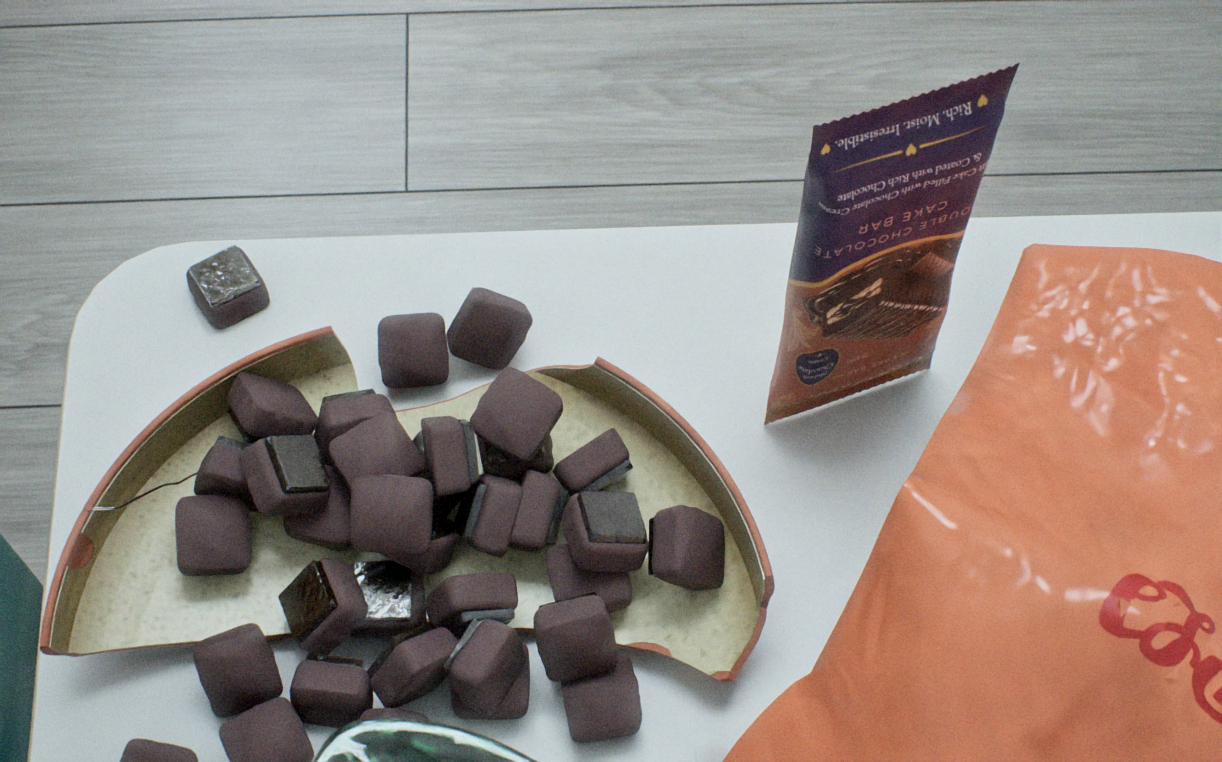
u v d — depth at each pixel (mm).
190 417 753
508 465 755
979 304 836
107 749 727
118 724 732
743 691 745
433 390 808
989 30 1586
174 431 750
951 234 710
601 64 1558
